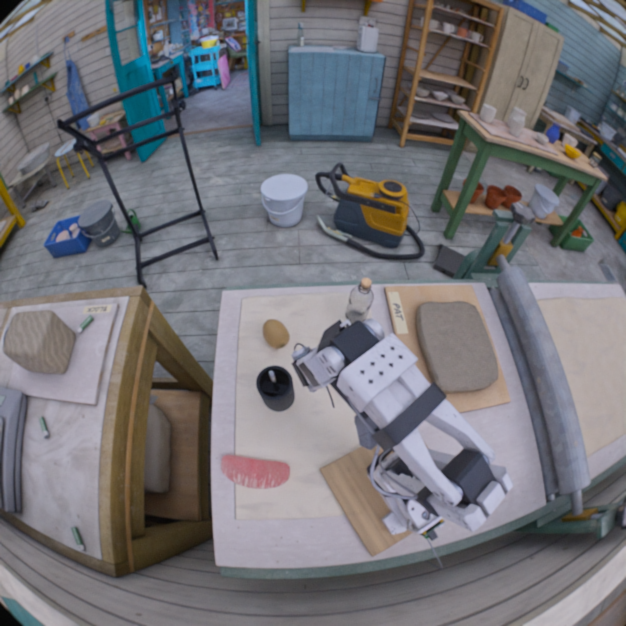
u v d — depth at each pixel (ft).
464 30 5.193
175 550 1.842
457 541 1.183
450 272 5.608
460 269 2.278
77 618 0.332
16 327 1.360
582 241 6.286
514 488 1.268
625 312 1.991
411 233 6.206
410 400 0.690
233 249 5.808
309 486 1.291
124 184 7.191
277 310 1.805
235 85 12.189
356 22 6.040
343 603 1.072
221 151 8.011
